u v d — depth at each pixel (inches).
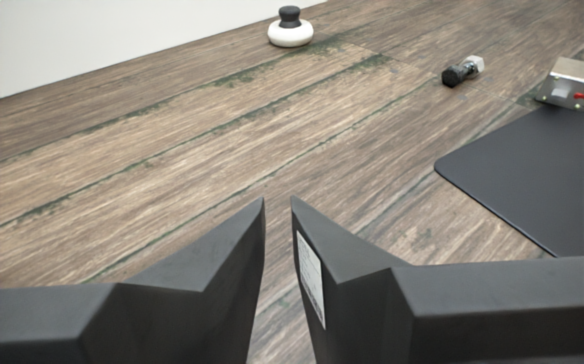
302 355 6.48
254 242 3.25
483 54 16.66
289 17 17.41
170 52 18.04
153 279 2.09
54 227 9.09
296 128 12.29
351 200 9.51
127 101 14.17
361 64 16.21
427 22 20.38
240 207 9.43
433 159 10.75
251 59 17.04
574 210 8.90
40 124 13.01
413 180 10.05
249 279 3.07
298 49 17.83
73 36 15.30
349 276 2.04
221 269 2.27
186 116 13.13
